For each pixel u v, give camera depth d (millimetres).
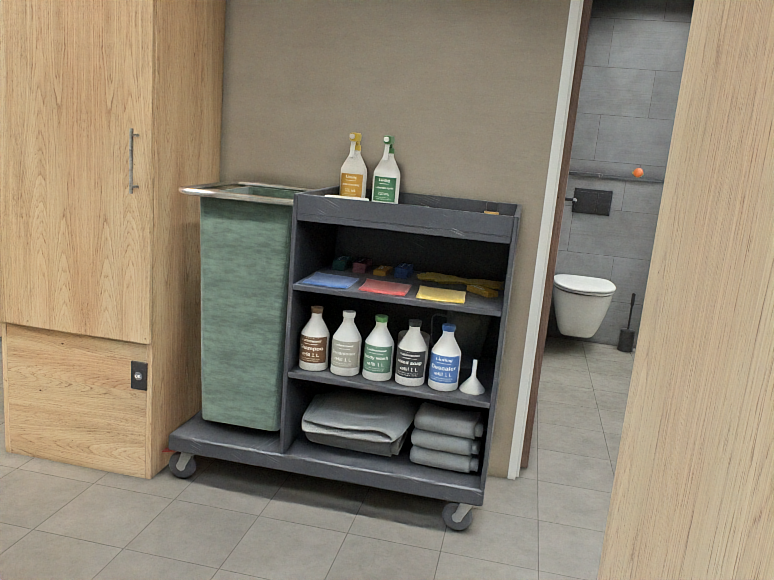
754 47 356
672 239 517
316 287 2168
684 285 450
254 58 2572
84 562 1970
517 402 2620
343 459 2310
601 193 4509
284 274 2221
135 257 2270
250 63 2578
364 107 2524
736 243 339
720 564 295
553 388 3747
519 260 2516
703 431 353
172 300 2441
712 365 353
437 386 2185
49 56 2196
